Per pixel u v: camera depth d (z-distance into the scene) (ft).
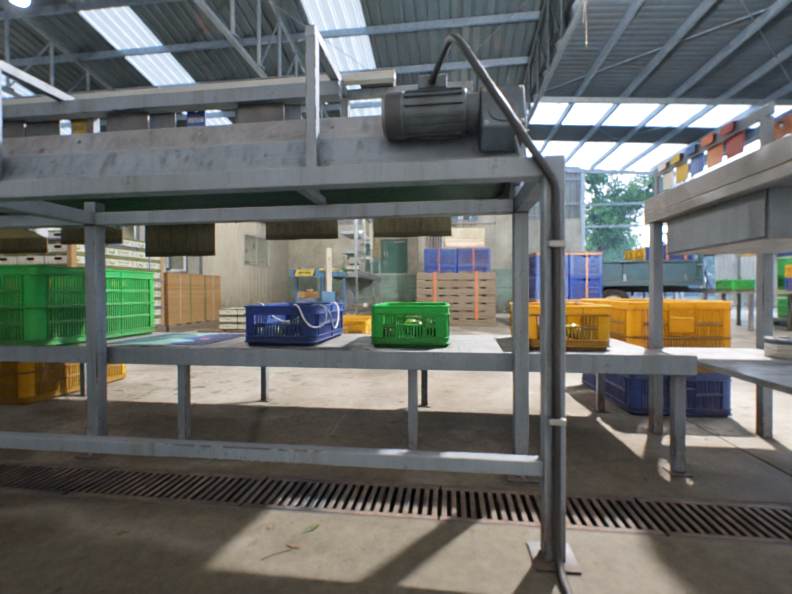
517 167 2.524
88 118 5.176
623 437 4.704
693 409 5.412
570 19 17.987
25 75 4.341
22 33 24.362
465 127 3.330
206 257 26.966
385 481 3.658
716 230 3.830
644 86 23.036
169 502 3.308
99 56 25.491
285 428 5.076
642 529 2.900
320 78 4.598
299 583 2.377
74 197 3.008
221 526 2.959
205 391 6.993
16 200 3.095
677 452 3.747
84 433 4.934
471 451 4.317
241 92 4.474
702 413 5.414
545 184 2.504
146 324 6.341
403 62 25.964
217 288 20.120
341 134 3.765
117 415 5.651
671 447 3.807
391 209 3.804
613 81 22.763
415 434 4.063
